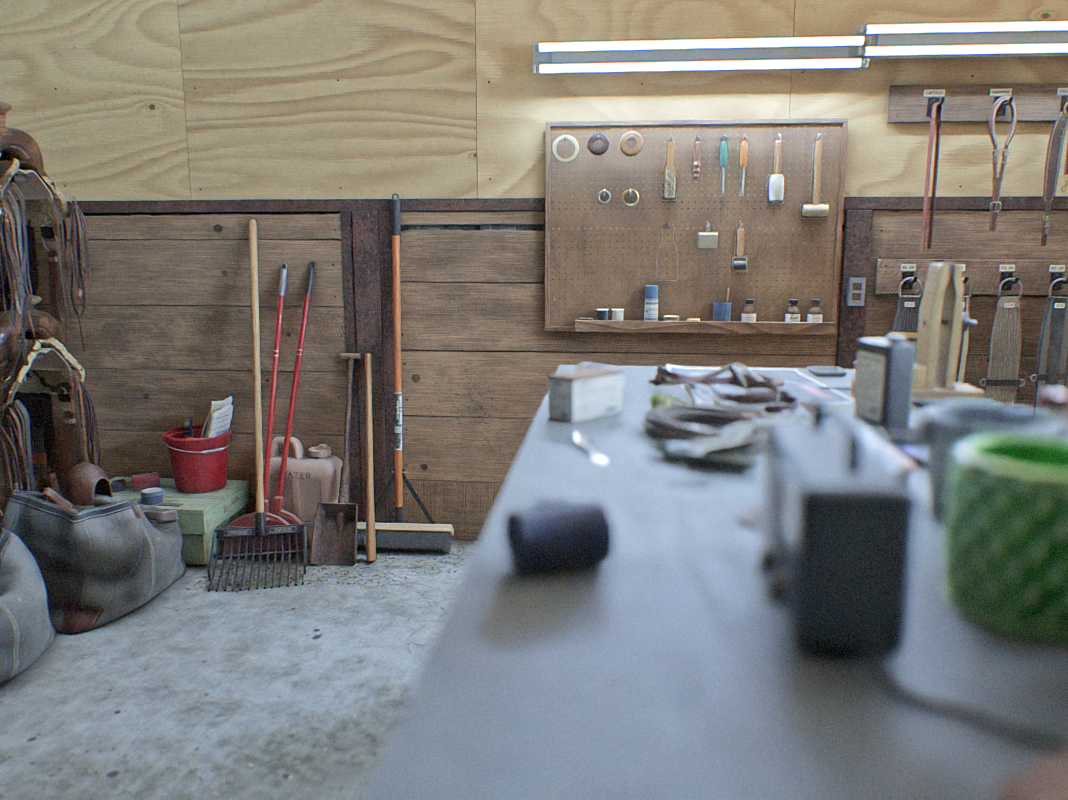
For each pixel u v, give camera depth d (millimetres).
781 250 3365
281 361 3694
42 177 3389
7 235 3094
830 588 728
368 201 3524
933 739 622
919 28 3093
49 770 2134
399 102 3441
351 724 2342
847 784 571
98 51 3528
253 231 3561
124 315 3729
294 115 3494
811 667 727
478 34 3362
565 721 647
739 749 611
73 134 3604
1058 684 698
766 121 3277
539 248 3493
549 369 3581
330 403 3708
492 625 807
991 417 1149
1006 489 776
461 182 3475
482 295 3552
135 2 3475
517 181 3452
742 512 1124
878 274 3356
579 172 3389
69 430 3774
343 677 2593
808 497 721
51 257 3634
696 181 3350
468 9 3348
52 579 2889
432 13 3365
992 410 1147
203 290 3671
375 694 2496
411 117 3448
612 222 3412
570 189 3405
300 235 3584
